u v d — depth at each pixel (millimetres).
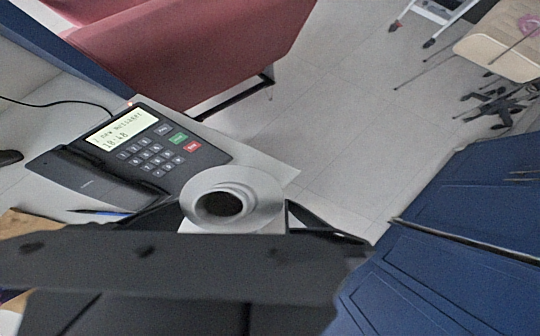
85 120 280
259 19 445
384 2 1271
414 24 1268
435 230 807
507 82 1272
